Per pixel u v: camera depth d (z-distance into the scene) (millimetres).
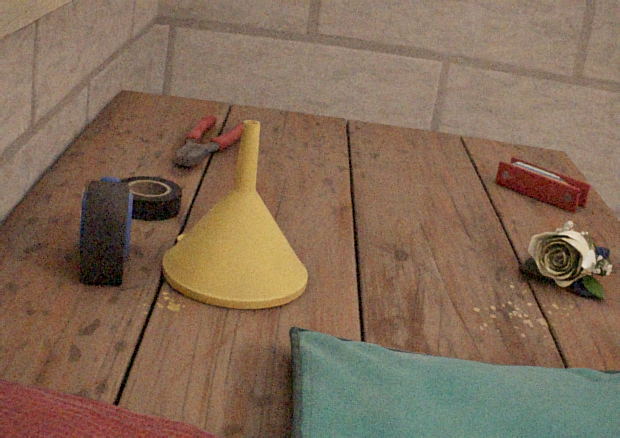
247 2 1393
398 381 506
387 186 946
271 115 1142
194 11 1399
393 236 818
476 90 1439
